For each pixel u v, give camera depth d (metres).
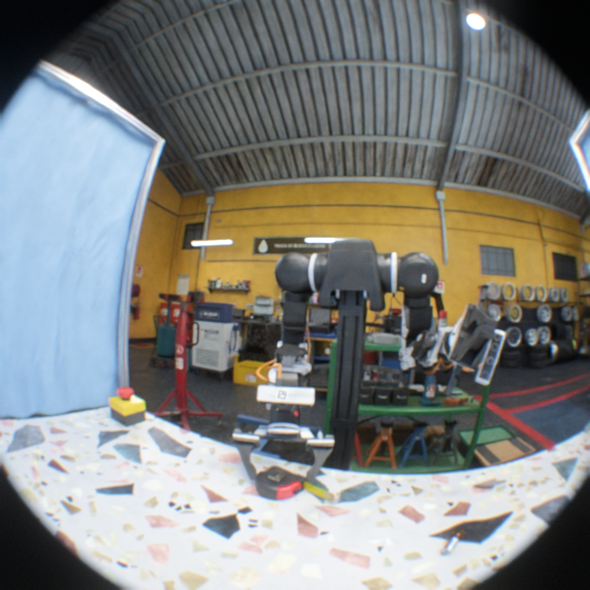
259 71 3.565
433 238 5.560
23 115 0.147
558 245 4.521
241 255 6.622
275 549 0.188
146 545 0.132
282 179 6.504
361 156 5.433
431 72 2.962
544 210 4.718
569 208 4.202
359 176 6.052
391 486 0.328
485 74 2.395
